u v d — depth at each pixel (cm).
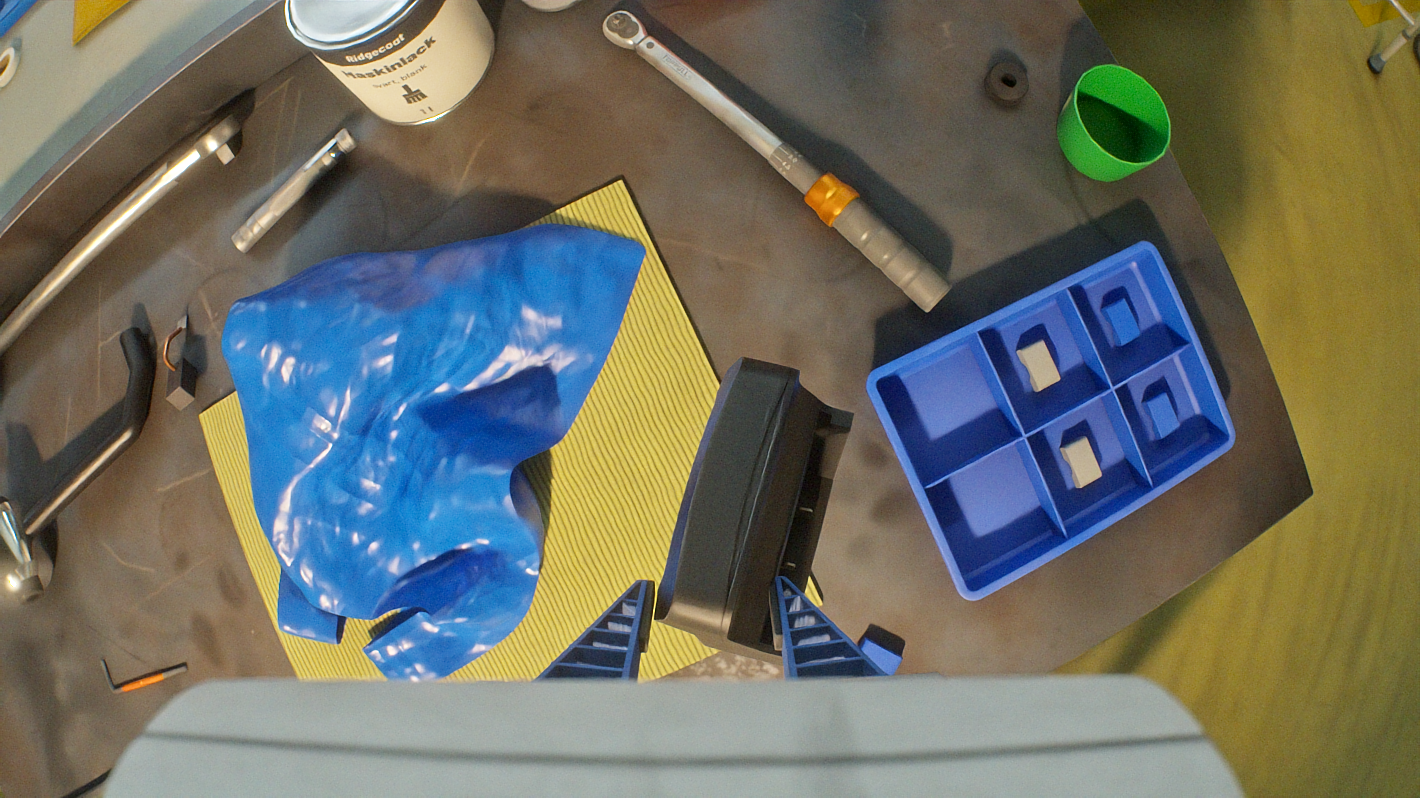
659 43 52.0
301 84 54.4
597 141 53.2
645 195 52.8
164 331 53.5
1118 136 52.0
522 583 49.7
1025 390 51.0
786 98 53.0
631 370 51.7
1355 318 139.3
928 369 51.3
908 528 51.0
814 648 19.0
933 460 50.9
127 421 50.6
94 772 51.3
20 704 51.9
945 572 50.7
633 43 52.3
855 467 51.3
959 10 53.2
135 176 54.1
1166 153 52.1
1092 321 51.2
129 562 52.4
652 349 51.7
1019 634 50.3
